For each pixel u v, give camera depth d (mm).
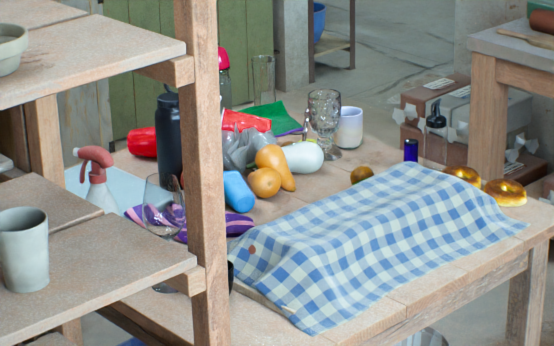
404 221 2326
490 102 3718
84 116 4436
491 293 3780
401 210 2331
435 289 2227
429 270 2292
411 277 2268
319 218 2315
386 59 5978
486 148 3789
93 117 4467
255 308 2178
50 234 1875
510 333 2630
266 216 2533
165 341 2229
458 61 4696
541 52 3528
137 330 2297
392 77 5723
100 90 4445
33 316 1623
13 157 4408
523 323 2591
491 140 3774
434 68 5836
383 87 5594
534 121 4497
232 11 5198
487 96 3720
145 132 2808
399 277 2267
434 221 2381
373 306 2174
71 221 1900
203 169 1724
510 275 2491
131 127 5062
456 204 2419
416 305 2195
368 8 6846
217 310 1833
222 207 1774
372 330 2122
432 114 2652
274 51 5486
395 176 2488
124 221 1894
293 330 2104
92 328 3639
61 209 1940
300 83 5601
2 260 1665
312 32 5574
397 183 2461
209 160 1727
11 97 1472
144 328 2274
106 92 4467
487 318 3638
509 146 4362
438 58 5979
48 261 1702
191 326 2124
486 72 3692
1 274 1737
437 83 4441
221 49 2891
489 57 3664
